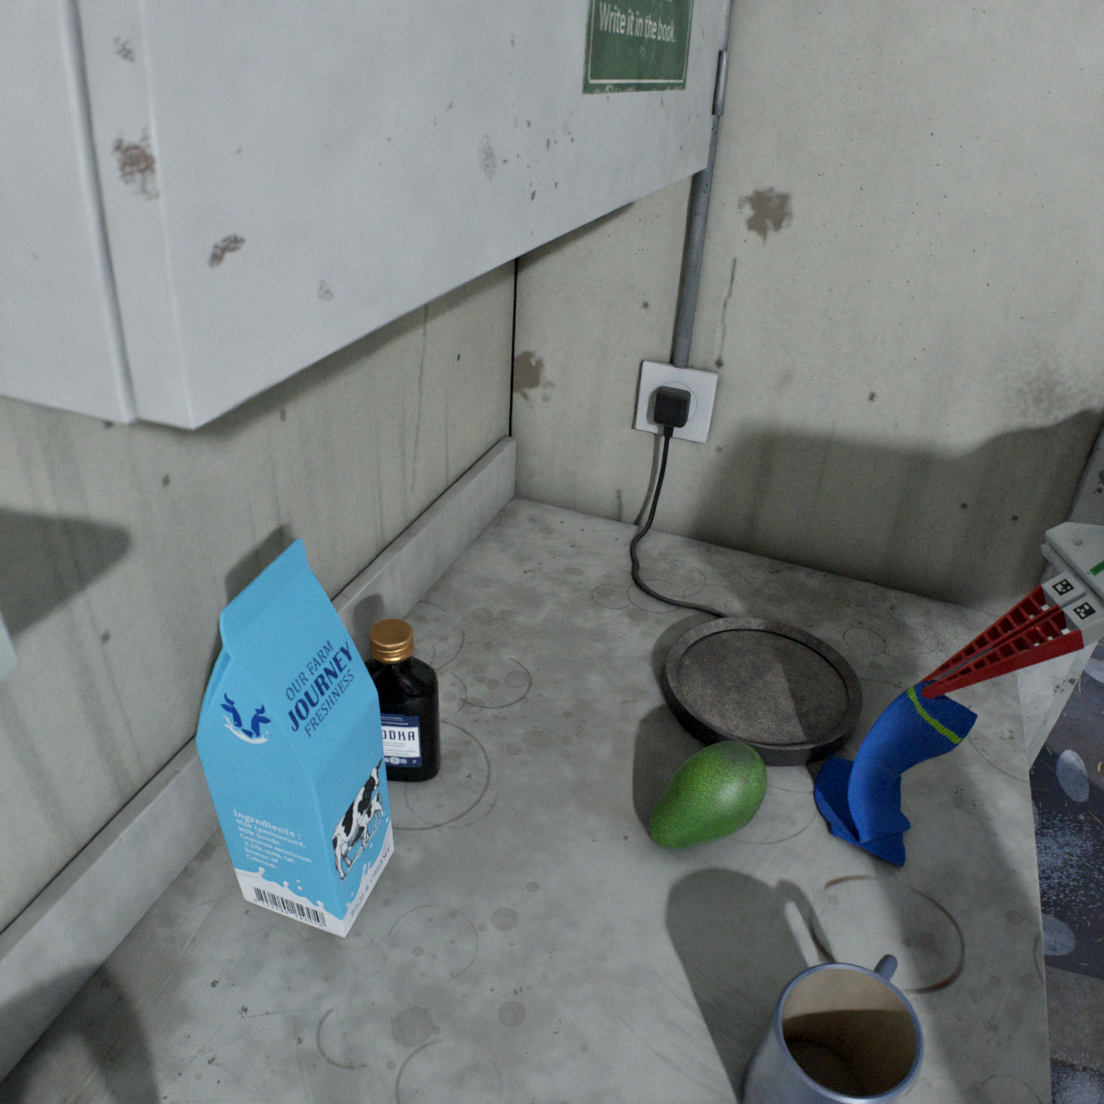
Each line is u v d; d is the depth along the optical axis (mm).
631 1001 502
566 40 316
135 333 173
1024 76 634
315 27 179
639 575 909
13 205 165
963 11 626
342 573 723
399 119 224
